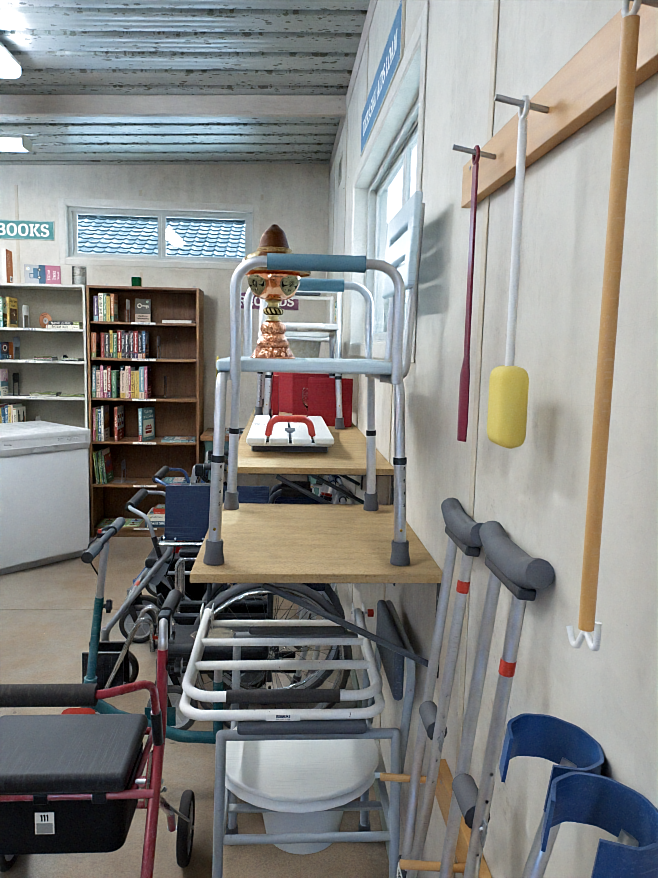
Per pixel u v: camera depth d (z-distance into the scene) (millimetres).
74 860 1907
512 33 995
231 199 5112
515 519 951
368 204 3201
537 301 881
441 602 1198
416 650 1620
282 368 1371
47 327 4921
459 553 1245
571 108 735
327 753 1677
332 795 1527
